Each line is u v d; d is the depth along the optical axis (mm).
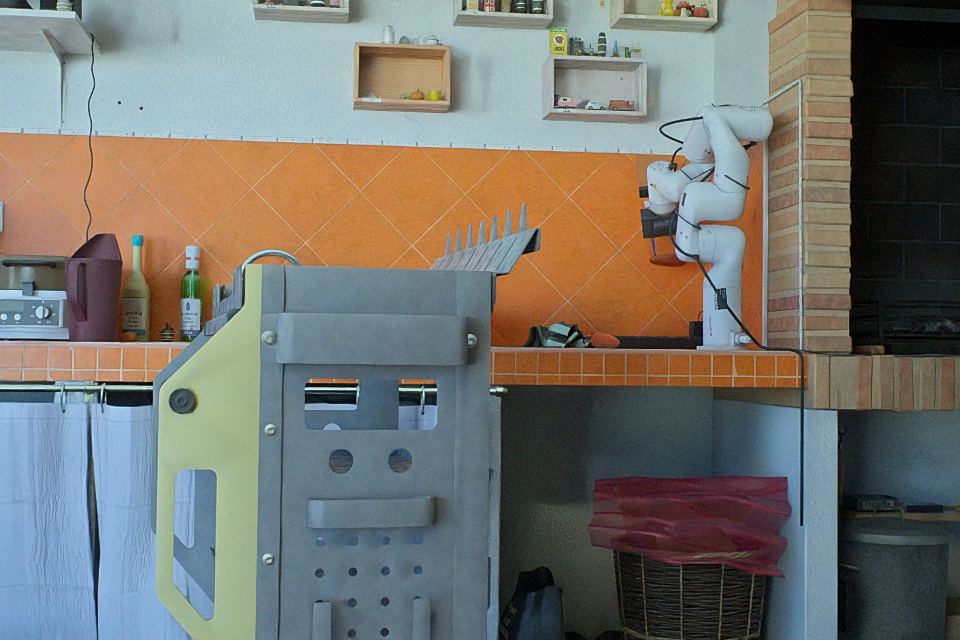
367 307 1772
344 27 3719
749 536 3081
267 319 1730
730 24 3715
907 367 3087
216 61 3669
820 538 3104
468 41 3765
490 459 3006
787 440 3221
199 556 2336
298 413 1744
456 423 1796
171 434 1697
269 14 3624
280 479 1732
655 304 3807
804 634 3096
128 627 2770
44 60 3608
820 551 3103
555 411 3769
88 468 2888
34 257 3180
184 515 2828
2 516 2799
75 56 3619
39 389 2828
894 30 3708
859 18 3556
